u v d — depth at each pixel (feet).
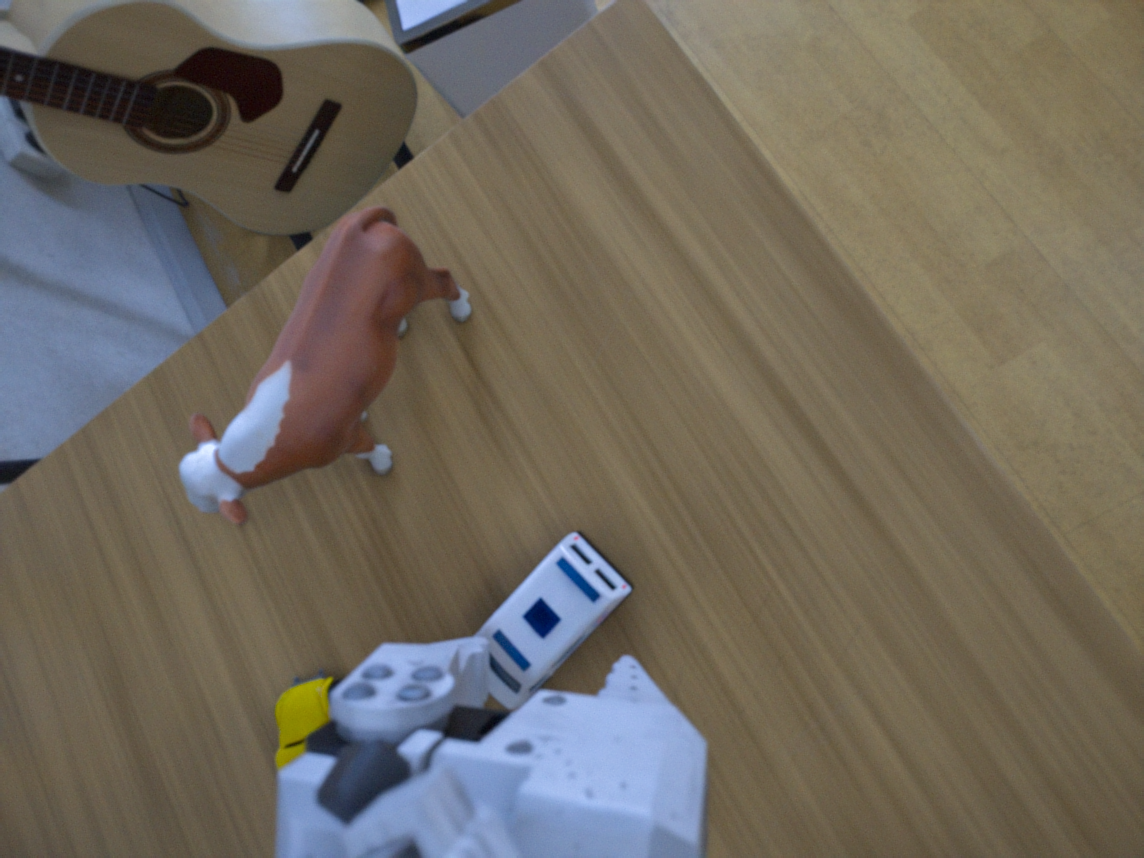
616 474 0.851
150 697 1.035
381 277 0.734
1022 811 0.696
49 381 2.689
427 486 0.927
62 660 1.093
